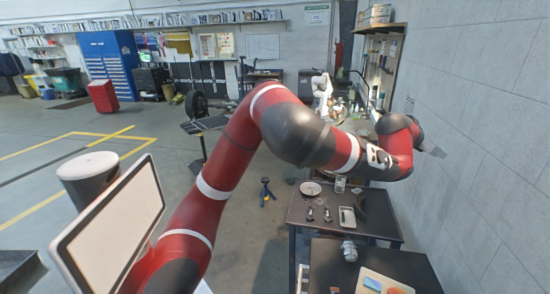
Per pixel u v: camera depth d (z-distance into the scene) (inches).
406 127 24.63
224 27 254.50
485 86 31.09
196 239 19.91
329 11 223.32
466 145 34.29
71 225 11.89
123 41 271.91
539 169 22.46
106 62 277.71
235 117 20.14
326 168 16.68
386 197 58.59
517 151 25.17
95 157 14.66
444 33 43.59
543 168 22.06
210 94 294.18
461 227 34.03
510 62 27.07
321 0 219.46
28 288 71.24
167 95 289.86
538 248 21.97
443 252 38.37
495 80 29.30
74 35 306.89
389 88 77.19
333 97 136.90
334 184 64.09
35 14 307.68
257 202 105.26
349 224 50.38
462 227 33.80
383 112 78.81
